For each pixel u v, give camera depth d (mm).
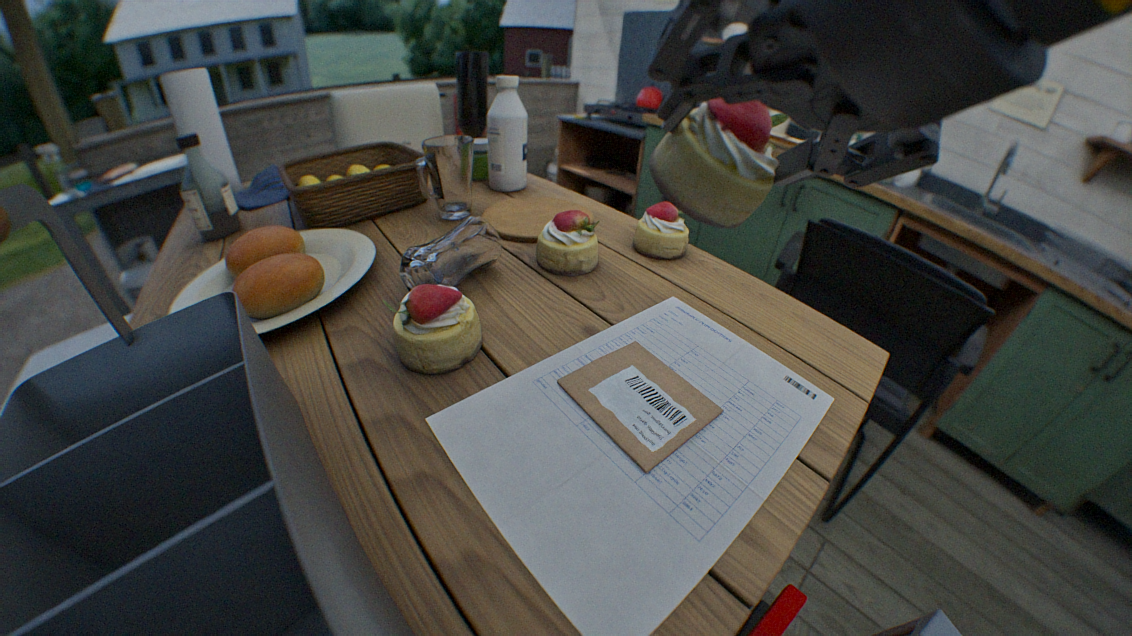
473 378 301
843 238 759
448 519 206
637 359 335
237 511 97
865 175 171
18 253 1800
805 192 1413
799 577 932
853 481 1208
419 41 36345
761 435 284
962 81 71
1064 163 977
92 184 930
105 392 139
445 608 166
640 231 503
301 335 314
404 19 34785
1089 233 986
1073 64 811
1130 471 793
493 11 33964
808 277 944
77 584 87
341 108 636
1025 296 1004
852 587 901
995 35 59
